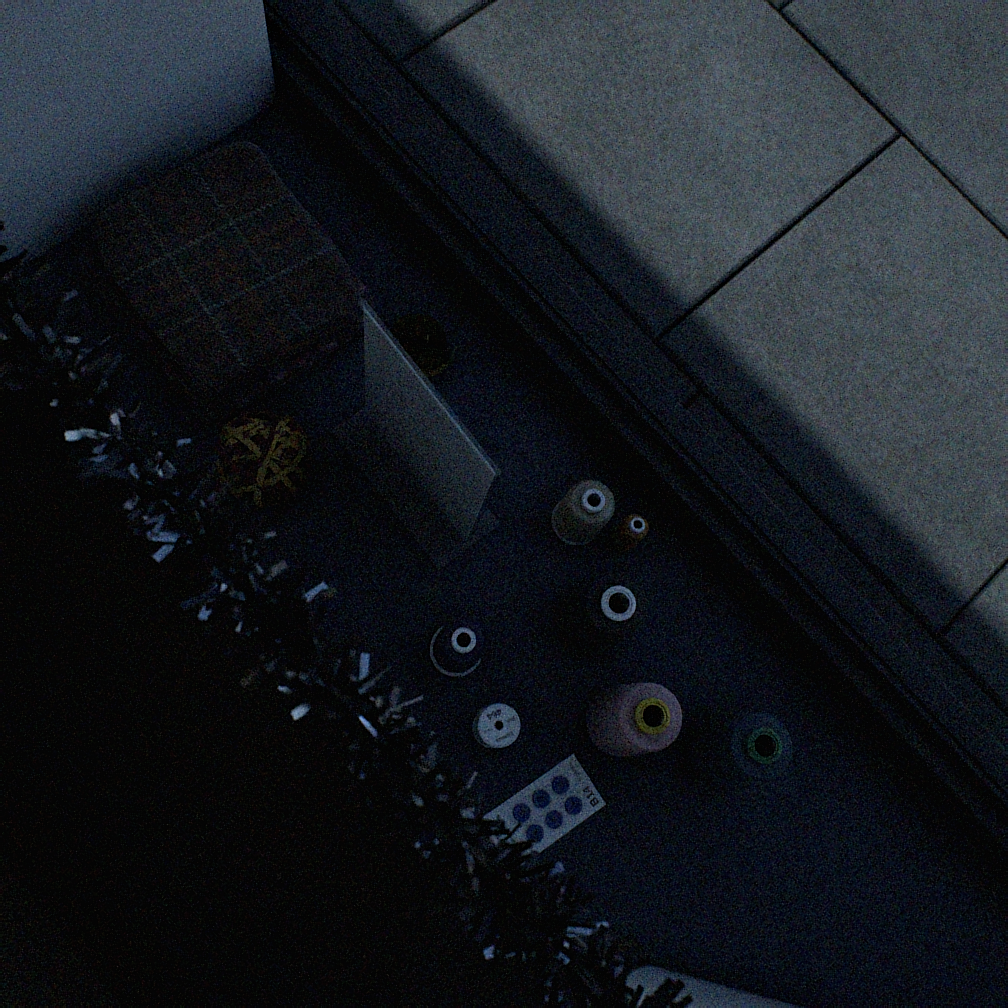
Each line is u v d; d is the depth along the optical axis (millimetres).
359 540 850
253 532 390
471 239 879
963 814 831
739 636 875
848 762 859
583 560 873
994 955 834
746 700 861
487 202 898
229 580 378
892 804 855
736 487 860
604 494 817
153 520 374
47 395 383
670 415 869
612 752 803
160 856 1180
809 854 835
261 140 933
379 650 828
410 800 368
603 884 806
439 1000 1182
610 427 866
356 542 849
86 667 1222
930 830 854
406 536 856
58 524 1261
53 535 1257
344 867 1205
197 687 1234
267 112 942
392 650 830
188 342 809
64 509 1267
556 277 888
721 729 767
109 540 1265
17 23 666
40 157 781
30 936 632
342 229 921
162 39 774
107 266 819
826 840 840
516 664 841
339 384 883
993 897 847
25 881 705
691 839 824
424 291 917
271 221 845
